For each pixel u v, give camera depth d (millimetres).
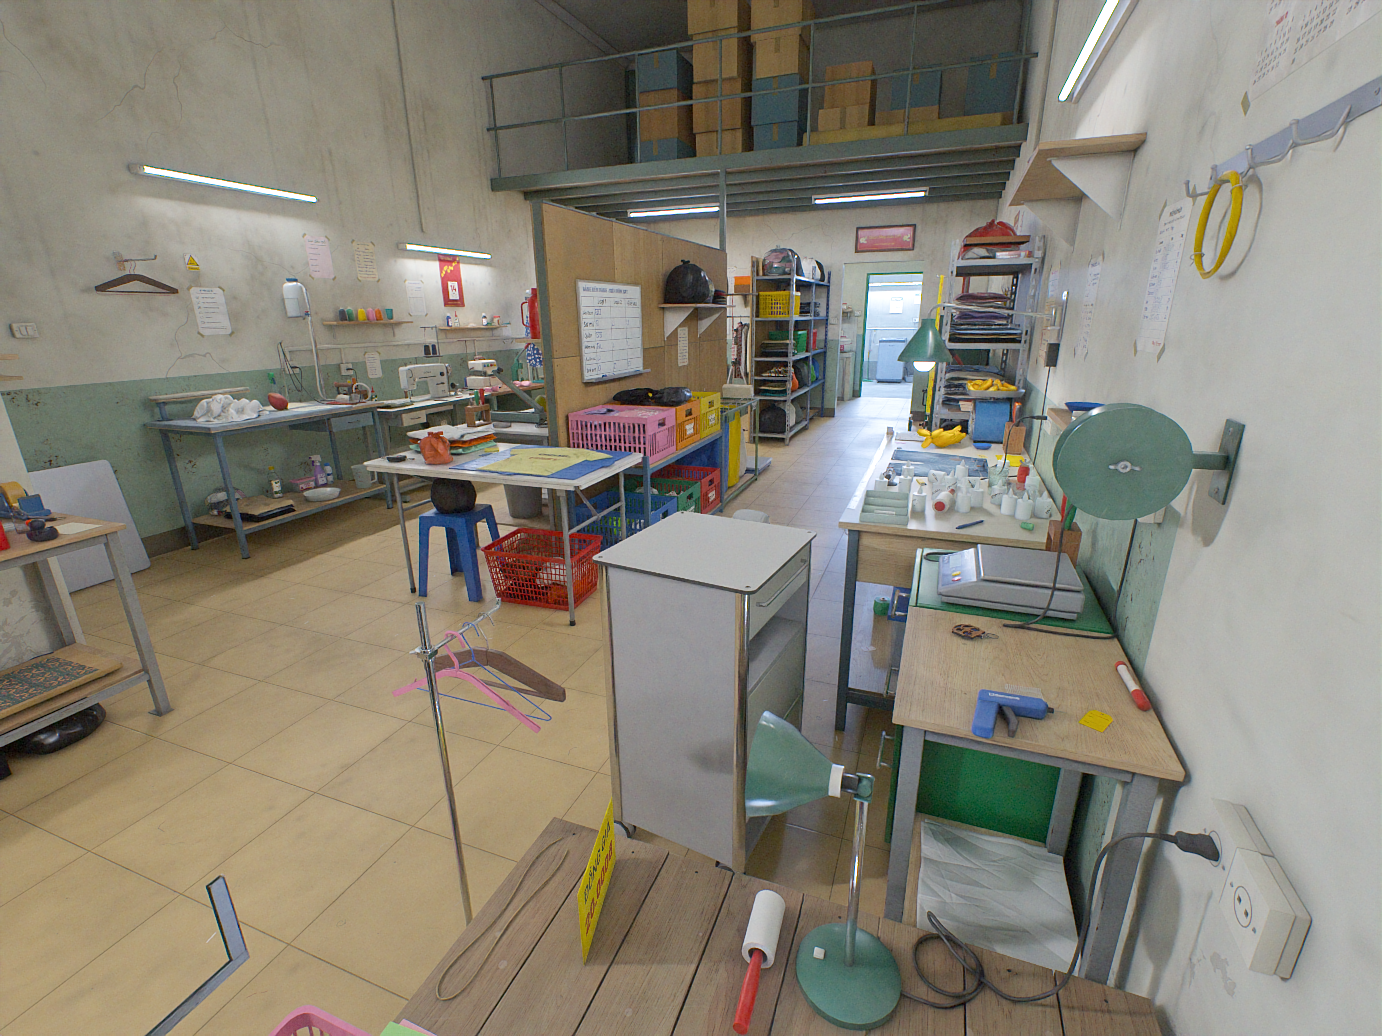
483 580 3659
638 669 1596
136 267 3836
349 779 2087
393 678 2671
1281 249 862
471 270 6492
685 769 1614
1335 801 636
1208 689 933
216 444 3798
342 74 4953
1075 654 1279
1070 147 1648
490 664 1298
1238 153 1033
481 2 6242
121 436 3853
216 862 1772
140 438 3946
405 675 2692
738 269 9182
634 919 1099
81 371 3642
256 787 2055
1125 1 1872
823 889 1668
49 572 2482
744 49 6244
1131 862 1038
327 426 4498
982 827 1610
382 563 3930
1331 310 733
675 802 1664
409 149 5619
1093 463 949
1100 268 1927
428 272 5965
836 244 8618
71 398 3613
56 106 3427
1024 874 1442
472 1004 961
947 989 975
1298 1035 653
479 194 6488
